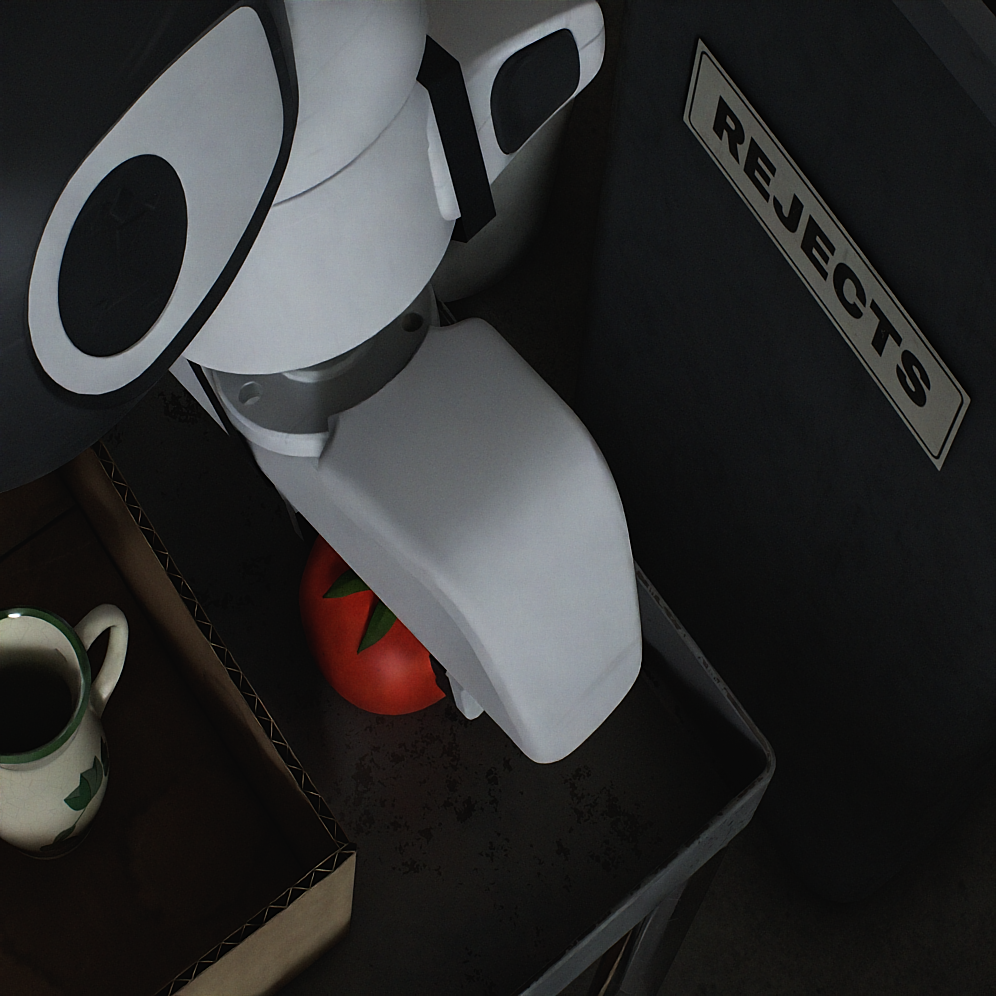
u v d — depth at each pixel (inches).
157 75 12.35
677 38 43.71
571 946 20.65
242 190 13.72
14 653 19.86
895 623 45.72
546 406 17.96
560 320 66.03
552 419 17.87
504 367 18.30
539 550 17.45
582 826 22.60
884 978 56.31
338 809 22.32
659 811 22.80
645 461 54.91
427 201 17.07
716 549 53.06
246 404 20.60
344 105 15.67
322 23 15.04
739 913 56.78
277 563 23.72
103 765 20.50
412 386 18.33
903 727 47.51
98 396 13.07
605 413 56.04
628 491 56.85
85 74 12.05
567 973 21.15
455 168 17.02
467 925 21.85
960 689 44.63
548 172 63.75
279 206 15.82
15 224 11.85
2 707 20.94
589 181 69.05
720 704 22.49
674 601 57.11
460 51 17.17
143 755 21.98
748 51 41.26
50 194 11.90
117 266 12.77
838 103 39.03
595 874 22.33
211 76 12.97
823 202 40.80
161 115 12.61
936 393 39.89
